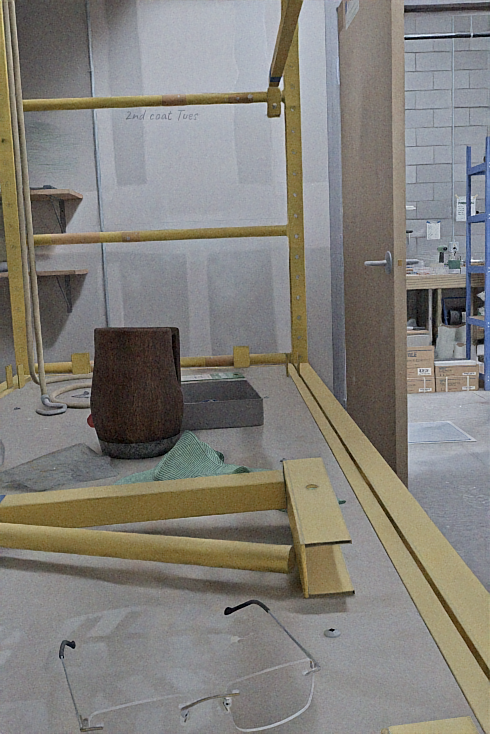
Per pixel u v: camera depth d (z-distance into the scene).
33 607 0.572
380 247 2.687
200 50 3.278
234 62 3.289
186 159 3.343
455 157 8.278
